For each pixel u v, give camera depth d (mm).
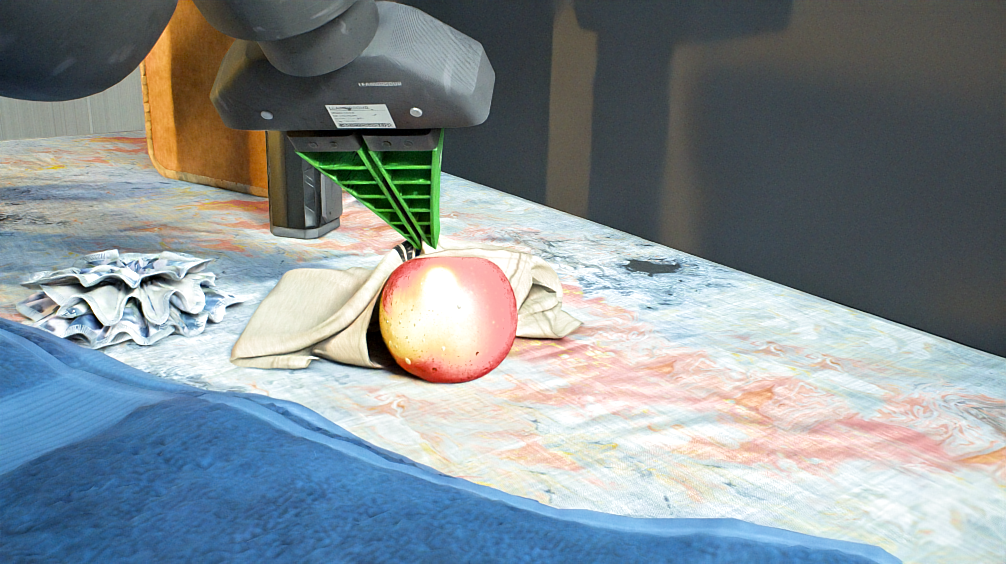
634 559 194
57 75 216
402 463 251
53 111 2283
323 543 195
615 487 408
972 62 544
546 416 471
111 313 552
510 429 457
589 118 823
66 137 1189
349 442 250
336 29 385
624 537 206
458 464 423
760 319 612
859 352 562
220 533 197
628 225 805
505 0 893
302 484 219
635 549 199
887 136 595
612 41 784
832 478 419
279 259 714
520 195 925
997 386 519
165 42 924
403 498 217
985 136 545
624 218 808
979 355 561
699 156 726
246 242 756
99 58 217
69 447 237
